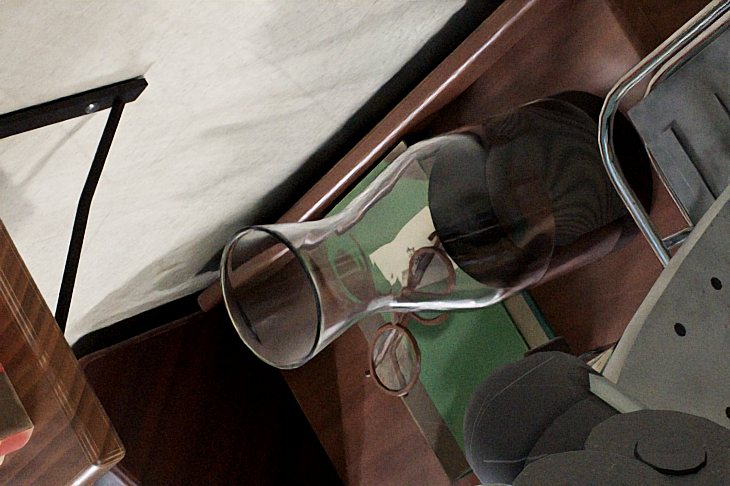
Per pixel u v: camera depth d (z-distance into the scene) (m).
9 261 0.790
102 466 0.772
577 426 0.209
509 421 0.214
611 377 0.517
